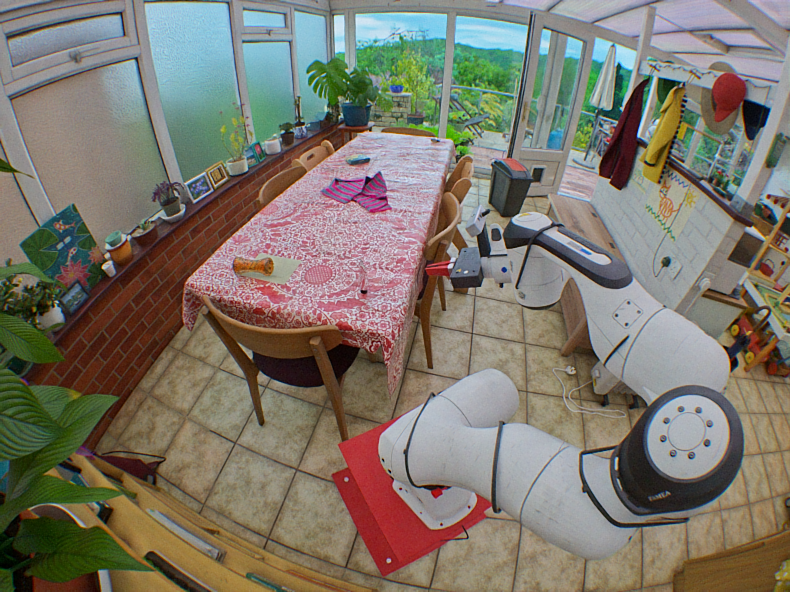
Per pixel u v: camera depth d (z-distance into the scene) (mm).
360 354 1606
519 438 300
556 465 244
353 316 805
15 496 112
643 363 247
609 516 167
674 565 605
